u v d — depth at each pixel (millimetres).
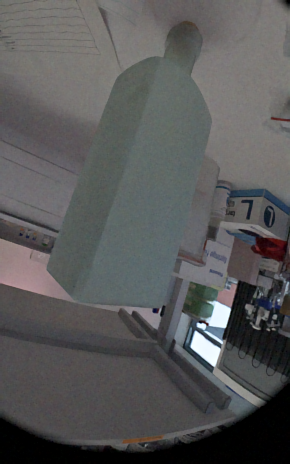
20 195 581
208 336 4014
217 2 126
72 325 788
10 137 573
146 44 182
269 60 150
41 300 900
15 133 579
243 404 2452
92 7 157
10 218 541
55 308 878
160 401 513
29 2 171
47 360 532
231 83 188
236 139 266
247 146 271
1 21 203
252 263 801
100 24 172
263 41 138
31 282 3363
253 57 154
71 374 513
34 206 595
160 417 448
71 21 181
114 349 763
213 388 577
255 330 1301
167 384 604
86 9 161
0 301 740
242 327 1390
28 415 333
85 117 362
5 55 261
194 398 539
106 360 637
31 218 590
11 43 235
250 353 1235
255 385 1131
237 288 1509
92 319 910
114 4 145
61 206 625
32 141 597
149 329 939
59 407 388
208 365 3782
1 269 3190
